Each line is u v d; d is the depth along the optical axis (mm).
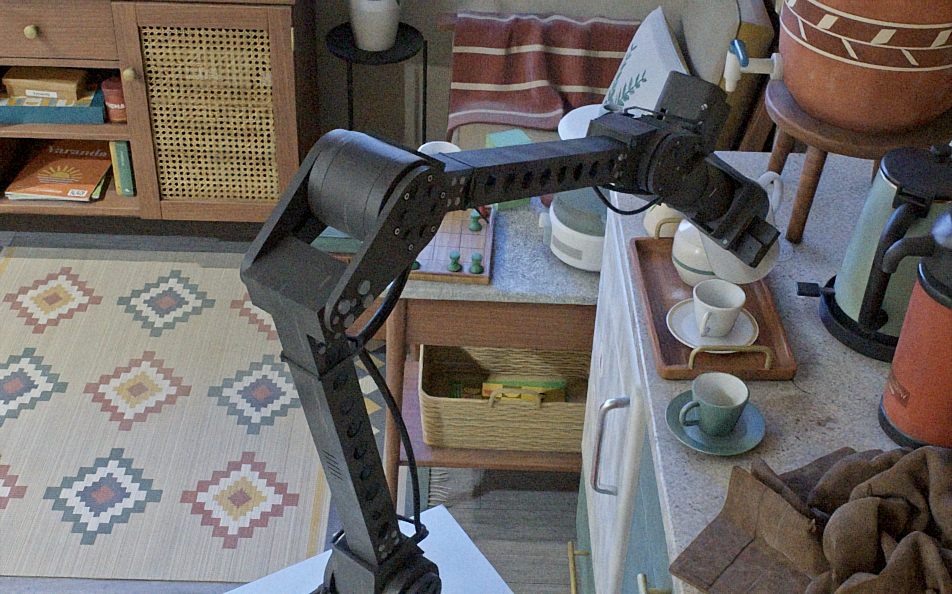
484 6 3212
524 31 3029
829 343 1583
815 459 1414
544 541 2505
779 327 1573
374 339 2998
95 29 2813
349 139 870
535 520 2550
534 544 2498
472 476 2646
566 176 1064
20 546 2455
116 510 2537
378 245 837
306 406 934
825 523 1302
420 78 3330
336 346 908
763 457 1414
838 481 1346
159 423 2746
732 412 1397
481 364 2625
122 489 2584
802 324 1613
